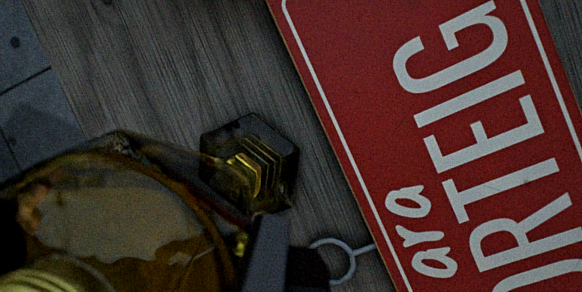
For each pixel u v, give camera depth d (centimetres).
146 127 16.8
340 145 14.5
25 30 100.4
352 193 14.9
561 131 13.0
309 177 15.8
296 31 14.0
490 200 13.9
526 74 12.9
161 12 15.7
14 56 102.5
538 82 12.9
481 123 13.5
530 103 13.0
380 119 14.1
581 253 13.7
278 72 15.2
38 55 101.1
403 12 13.2
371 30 13.6
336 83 14.1
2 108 106.4
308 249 5.7
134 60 16.3
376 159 14.4
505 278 14.3
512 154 13.5
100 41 16.4
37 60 101.4
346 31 13.7
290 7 13.9
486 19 12.8
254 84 15.5
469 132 13.6
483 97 13.3
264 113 15.7
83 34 16.5
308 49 14.1
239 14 15.1
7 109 106.1
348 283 16.4
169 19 15.7
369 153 14.4
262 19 15.0
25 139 106.9
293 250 5.6
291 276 5.0
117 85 16.7
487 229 14.1
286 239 5.2
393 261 15.0
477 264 14.4
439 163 14.0
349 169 14.7
